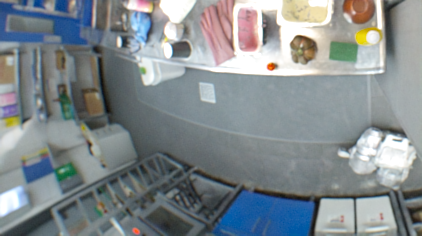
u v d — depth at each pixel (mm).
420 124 410
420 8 435
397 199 1288
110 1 705
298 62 617
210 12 669
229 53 638
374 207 1087
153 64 1105
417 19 458
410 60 515
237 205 936
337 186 1329
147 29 653
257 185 1309
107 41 656
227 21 664
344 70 653
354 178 1346
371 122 1441
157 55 655
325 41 671
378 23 680
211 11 667
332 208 1091
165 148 1313
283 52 665
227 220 698
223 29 658
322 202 1166
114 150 787
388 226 819
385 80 908
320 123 1439
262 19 636
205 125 1407
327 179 1343
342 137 1418
